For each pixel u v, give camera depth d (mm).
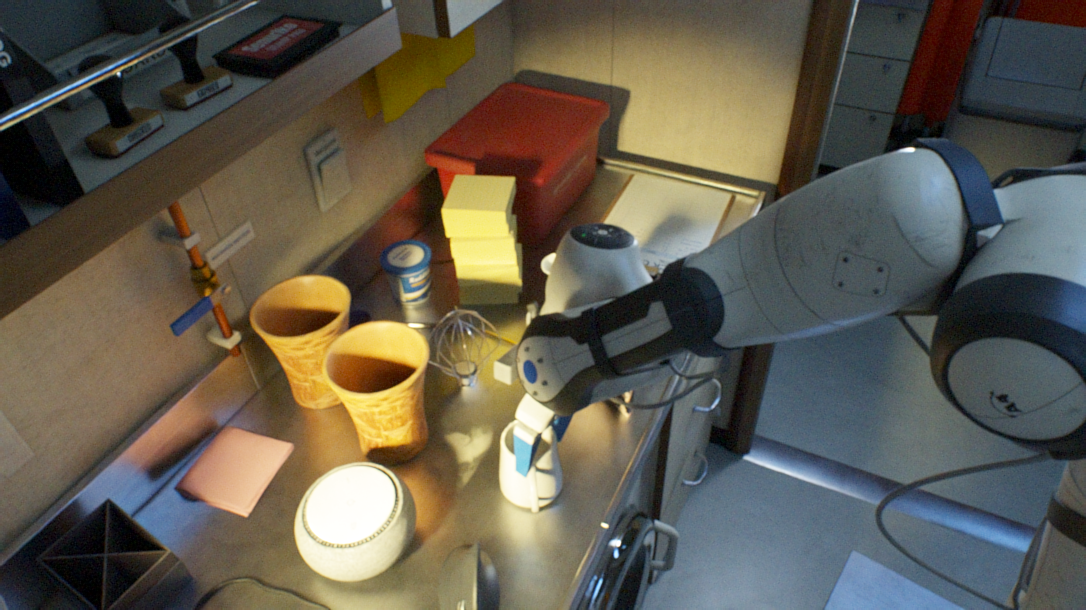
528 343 716
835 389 2372
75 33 781
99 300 925
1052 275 408
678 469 1686
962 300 429
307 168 1200
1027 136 2409
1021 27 2375
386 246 1419
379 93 1178
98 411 967
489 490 1049
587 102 1546
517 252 1356
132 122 628
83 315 911
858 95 2963
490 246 1251
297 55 739
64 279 876
